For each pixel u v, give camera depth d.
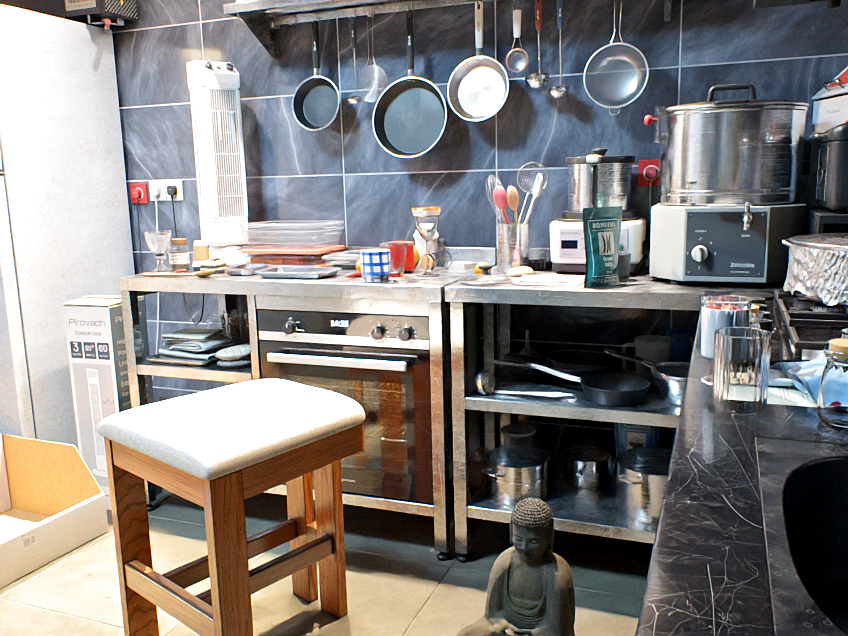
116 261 3.240
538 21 2.492
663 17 2.427
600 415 2.140
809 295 1.471
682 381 2.092
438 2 2.623
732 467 0.781
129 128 3.257
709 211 2.043
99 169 3.131
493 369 2.801
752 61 2.358
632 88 2.498
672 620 0.516
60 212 2.957
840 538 0.814
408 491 2.397
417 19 2.718
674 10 2.412
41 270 2.886
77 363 2.763
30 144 2.817
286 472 1.744
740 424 0.913
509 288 2.158
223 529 1.618
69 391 3.035
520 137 2.659
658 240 2.172
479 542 2.515
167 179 3.233
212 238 2.916
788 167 2.028
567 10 2.528
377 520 2.698
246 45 2.984
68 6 3.021
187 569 1.910
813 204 2.242
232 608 1.656
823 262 1.431
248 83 3.011
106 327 2.696
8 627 2.096
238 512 1.642
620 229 2.167
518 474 2.316
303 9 2.742
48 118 2.886
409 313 2.292
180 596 1.772
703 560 0.595
